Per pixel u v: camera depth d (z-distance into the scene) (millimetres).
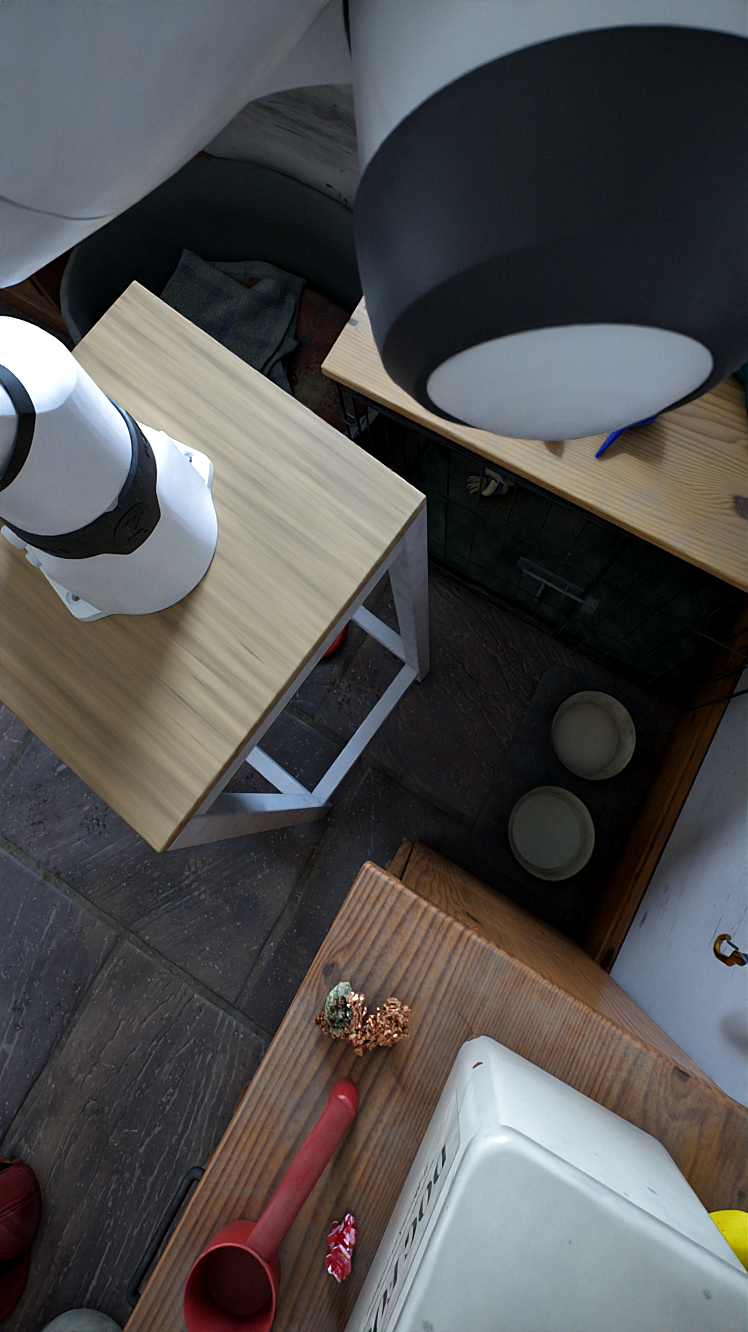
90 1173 1253
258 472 603
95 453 414
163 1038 1296
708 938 844
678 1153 489
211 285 1550
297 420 611
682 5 104
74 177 157
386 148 126
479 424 165
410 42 122
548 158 108
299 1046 523
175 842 558
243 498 598
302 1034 524
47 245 193
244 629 572
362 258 146
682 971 867
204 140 164
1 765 1435
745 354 141
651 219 109
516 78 107
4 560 602
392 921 537
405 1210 452
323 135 1290
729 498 789
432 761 1371
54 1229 1238
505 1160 345
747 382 788
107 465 429
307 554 582
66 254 1495
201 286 1550
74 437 391
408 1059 515
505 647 1412
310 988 531
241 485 601
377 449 1531
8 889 1377
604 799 1326
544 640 1410
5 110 136
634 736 1287
